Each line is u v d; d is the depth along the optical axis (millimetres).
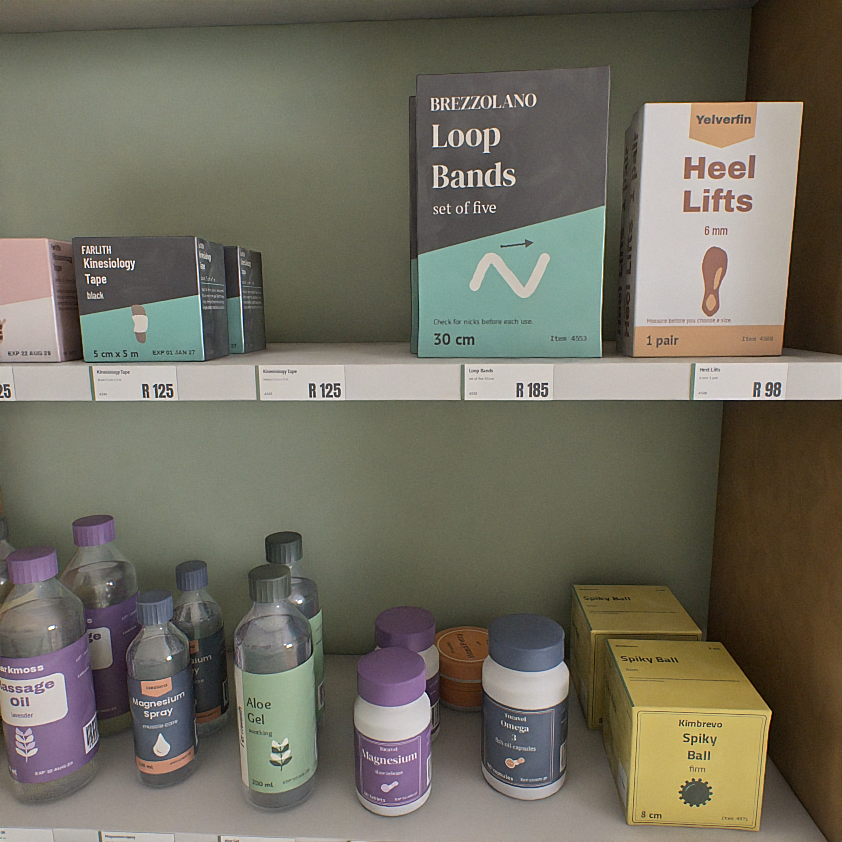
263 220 562
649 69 525
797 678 444
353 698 559
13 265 377
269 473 602
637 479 584
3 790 455
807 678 431
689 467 580
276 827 421
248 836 414
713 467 578
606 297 558
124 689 509
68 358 396
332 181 554
